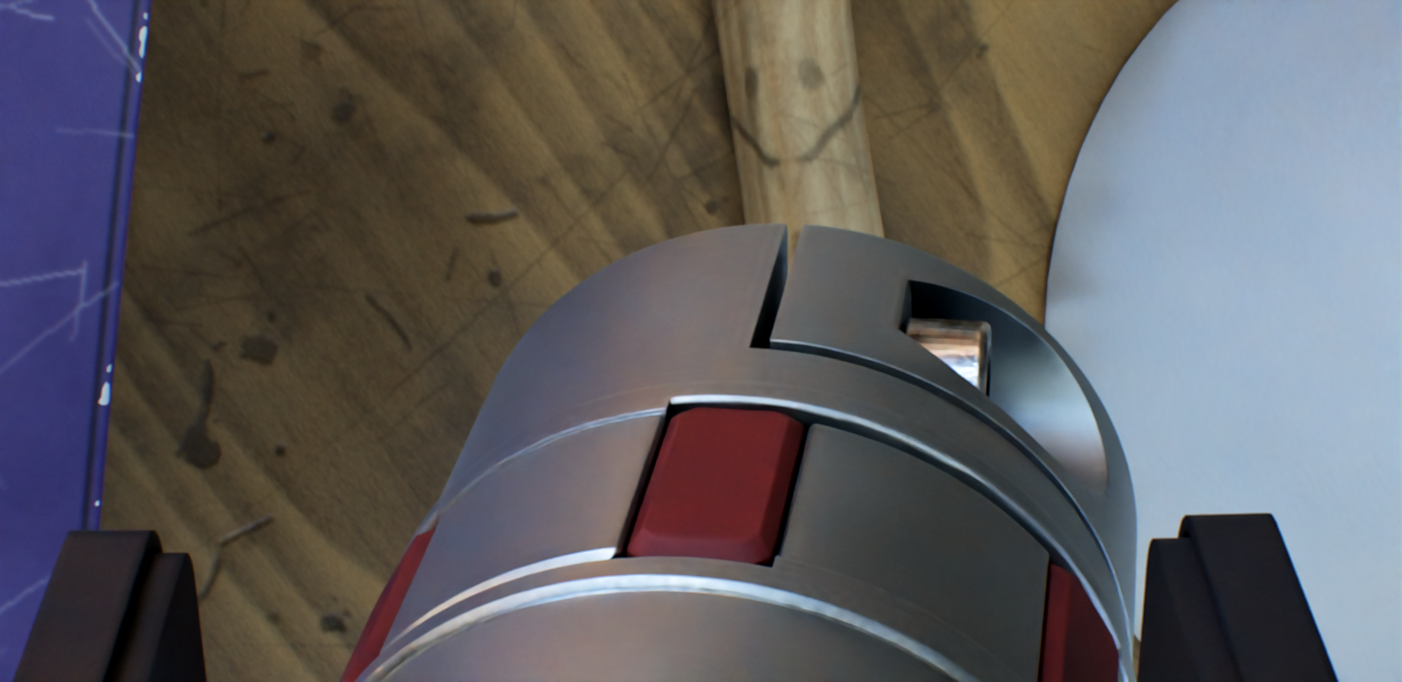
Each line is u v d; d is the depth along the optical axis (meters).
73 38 0.294
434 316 0.411
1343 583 0.383
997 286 0.446
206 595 0.397
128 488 0.393
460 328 0.413
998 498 0.183
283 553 0.401
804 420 0.183
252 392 0.401
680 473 0.174
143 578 0.157
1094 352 0.432
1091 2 0.455
